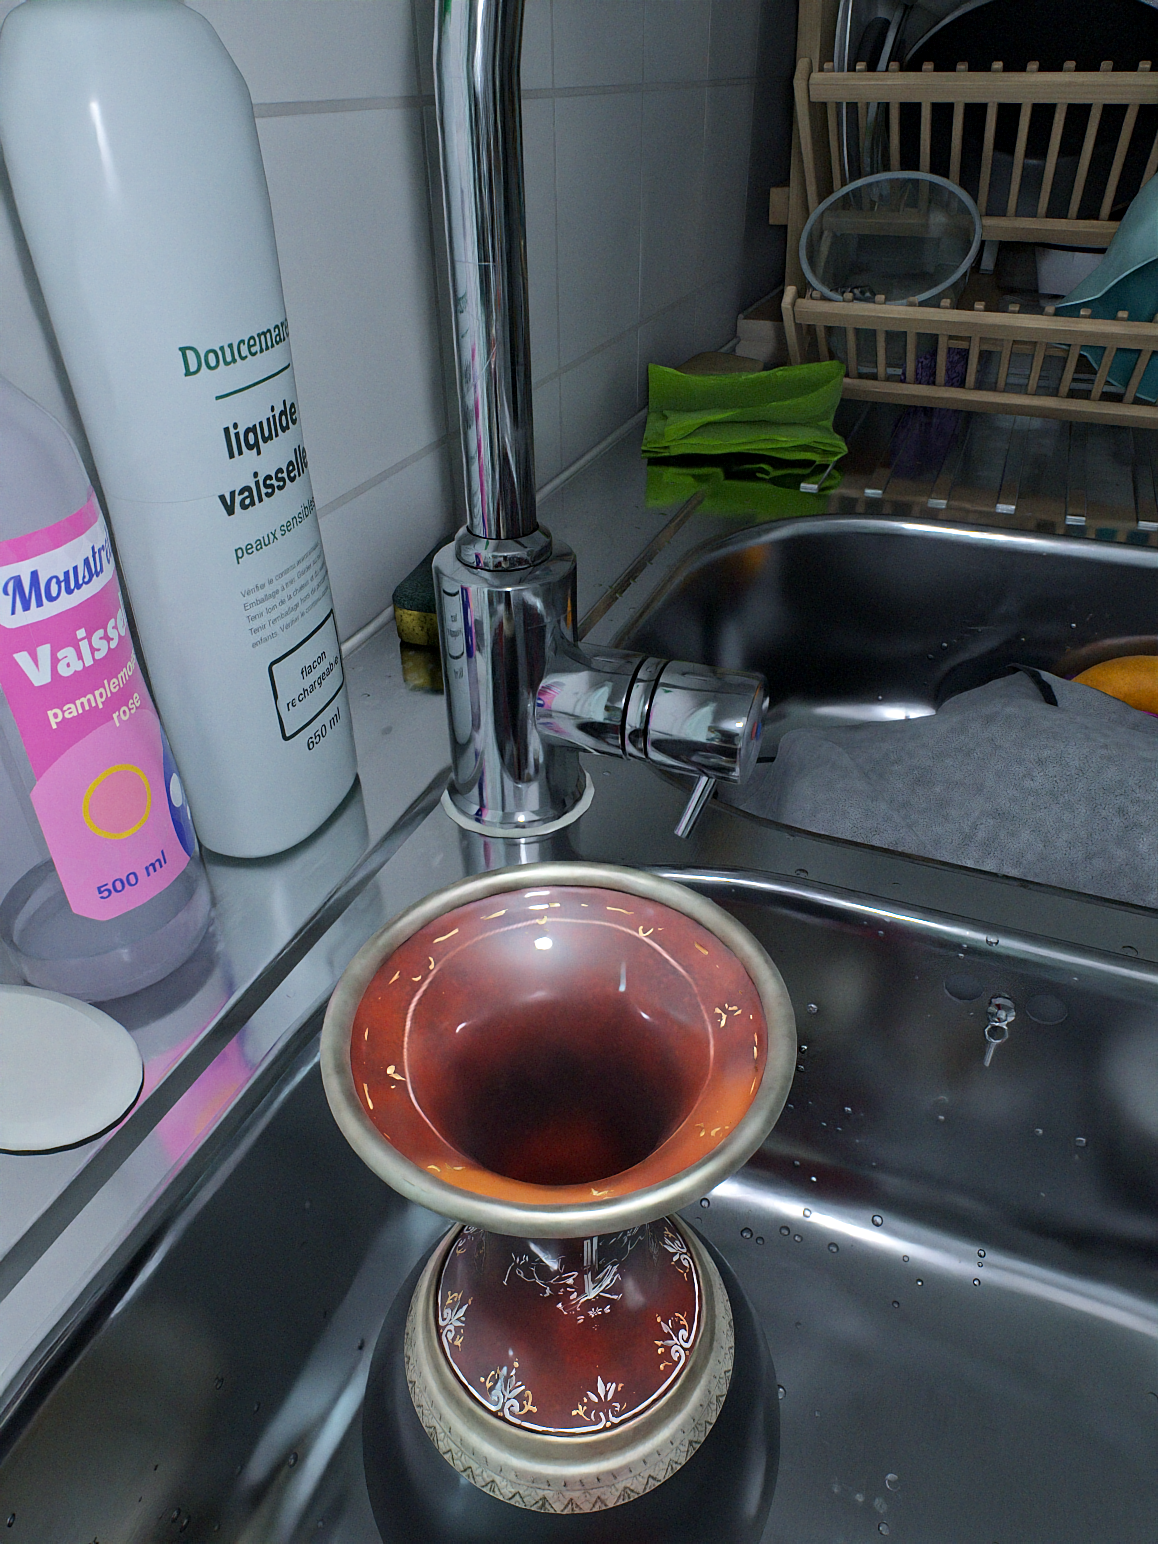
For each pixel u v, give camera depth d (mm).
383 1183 361
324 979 324
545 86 574
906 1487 340
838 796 502
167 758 306
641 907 178
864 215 790
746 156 959
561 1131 190
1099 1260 382
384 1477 196
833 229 808
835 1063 388
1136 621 625
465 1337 187
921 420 838
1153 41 646
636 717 345
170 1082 288
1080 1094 353
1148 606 619
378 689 466
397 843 379
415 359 509
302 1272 323
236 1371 297
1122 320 634
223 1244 282
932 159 754
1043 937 337
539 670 352
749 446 725
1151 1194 363
